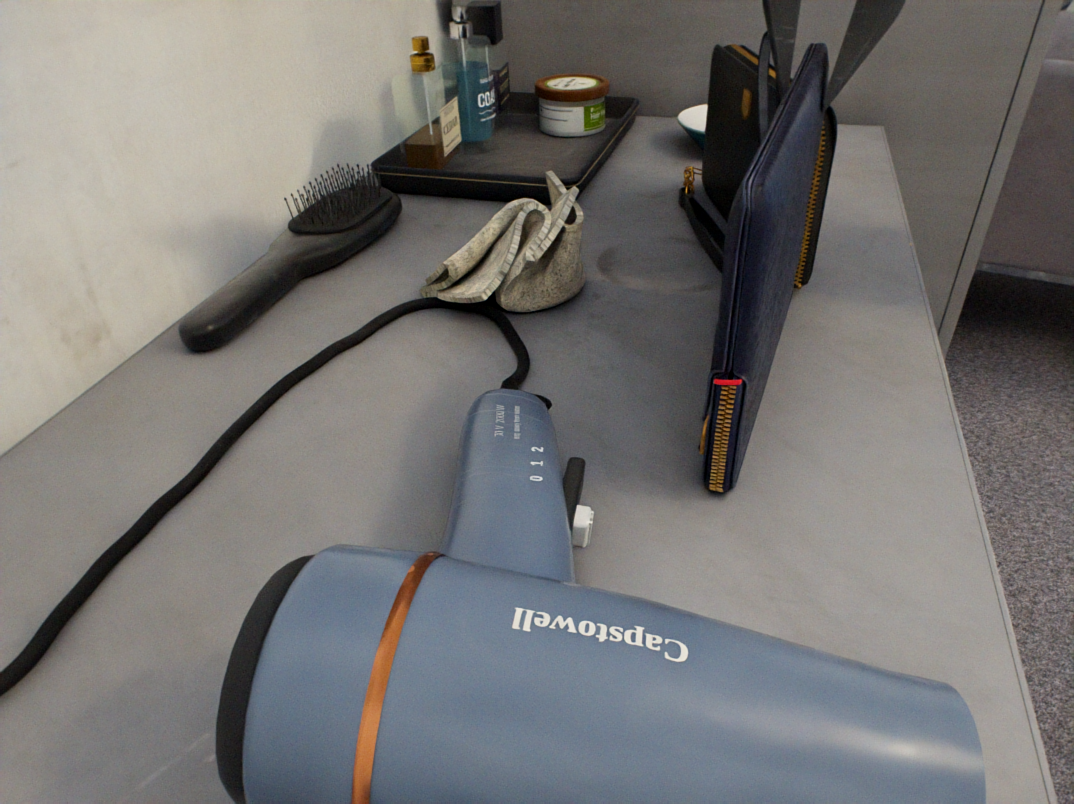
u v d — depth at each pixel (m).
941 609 0.279
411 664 0.172
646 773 0.168
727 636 0.191
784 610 0.280
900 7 0.358
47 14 0.380
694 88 0.784
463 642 0.176
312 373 0.414
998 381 2.010
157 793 0.230
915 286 0.479
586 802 0.168
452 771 0.168
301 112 0.596
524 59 0.805
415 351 0.430
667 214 0.580
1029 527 1.585
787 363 0.412
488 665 0.173
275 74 0.559
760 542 0.307
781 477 0.338
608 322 0.451
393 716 0.168
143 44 0.439
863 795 0.172
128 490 0.341
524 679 0.172
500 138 0.726
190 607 0.287
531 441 0.300
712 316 0.454
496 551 0.229
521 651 0.176
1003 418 1.883
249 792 0.175
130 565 0.305
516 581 0.196
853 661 0.199
